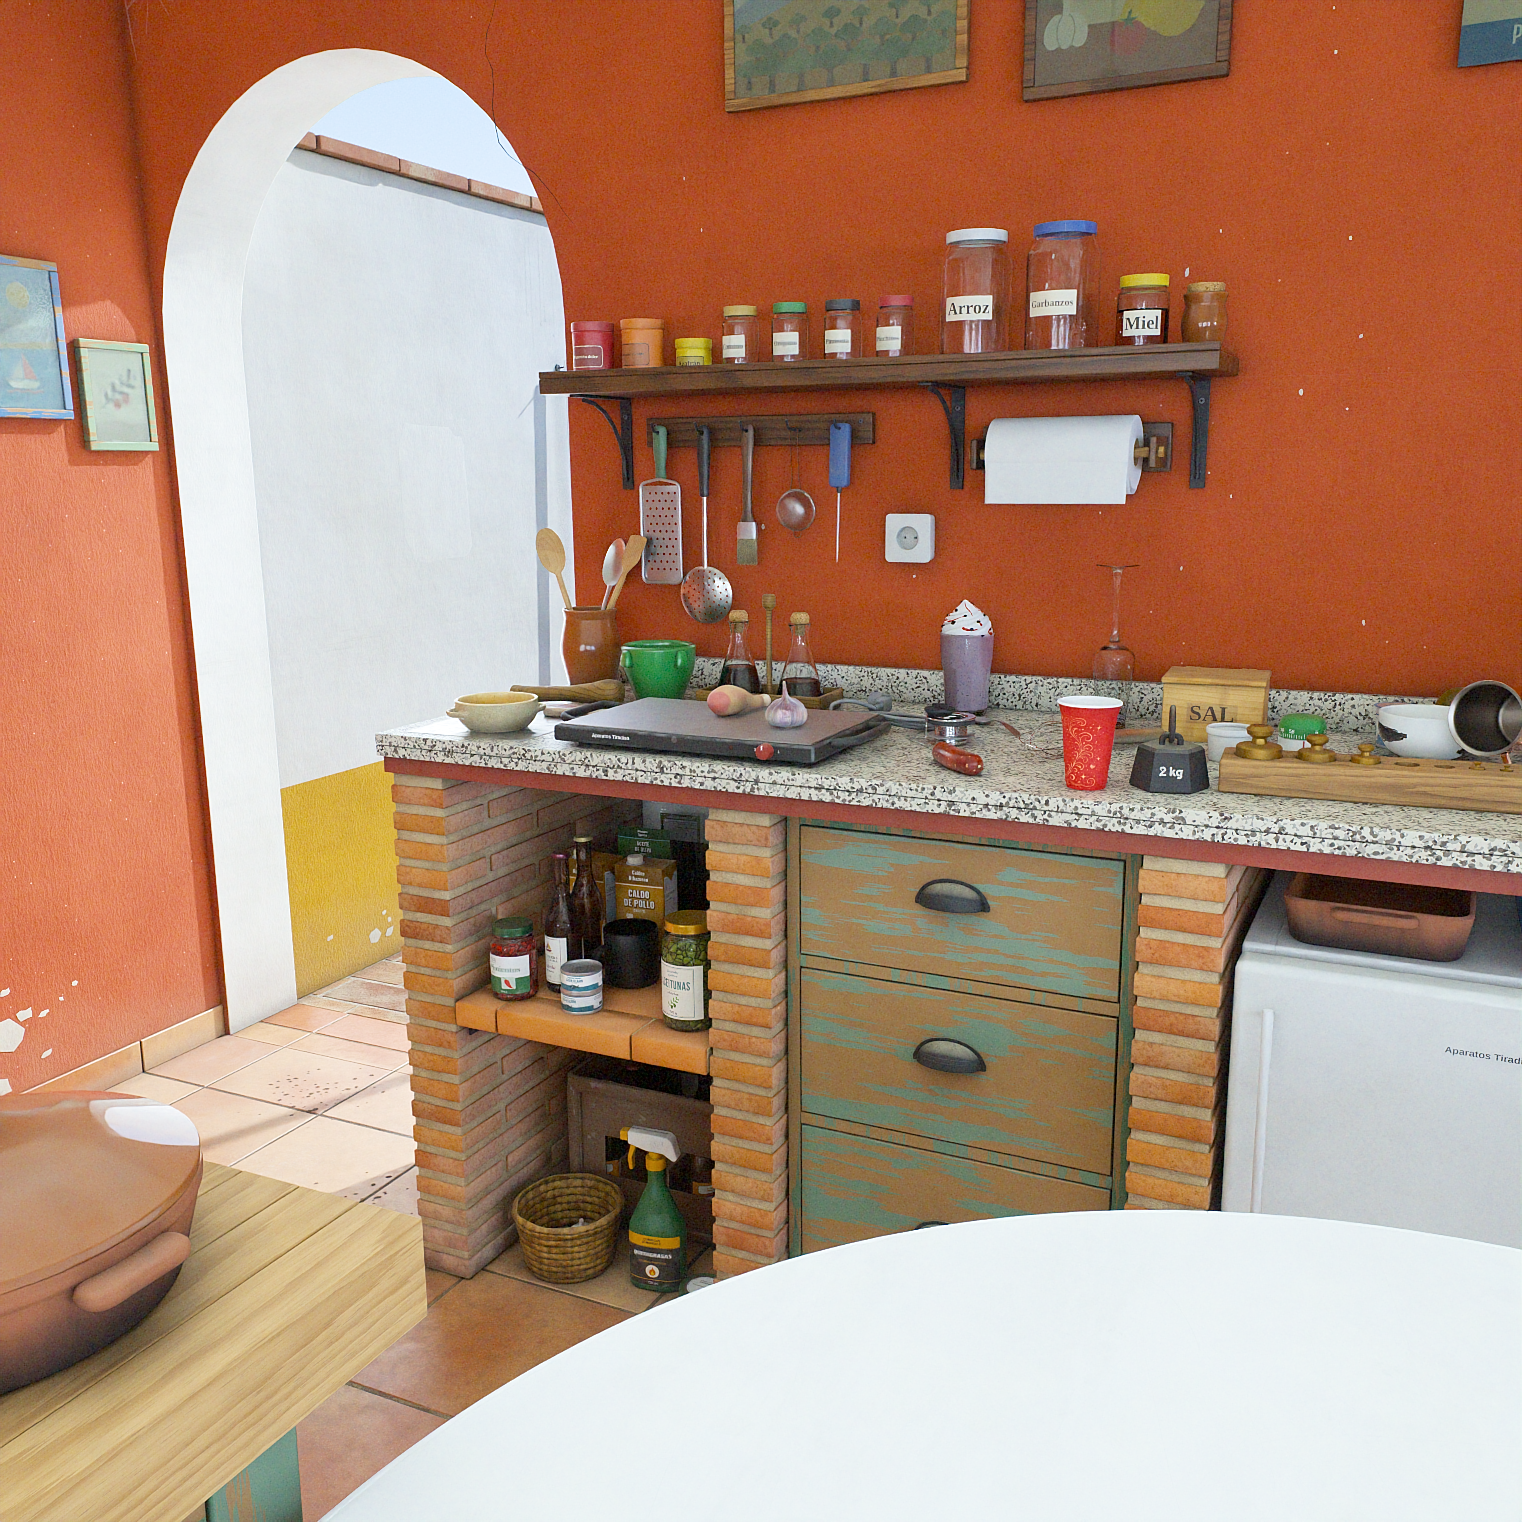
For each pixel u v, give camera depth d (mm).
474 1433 833
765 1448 818
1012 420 2176
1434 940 1652
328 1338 748
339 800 3658
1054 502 2140
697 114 2409
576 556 2683
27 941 2879
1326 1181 1685
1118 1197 1849
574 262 2566
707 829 1967
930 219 2269
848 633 2468
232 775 3301
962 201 2242
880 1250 1019
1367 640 2104
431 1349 2160
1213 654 2204
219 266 3115
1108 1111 1830
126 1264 679
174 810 3183
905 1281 981
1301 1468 800
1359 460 2064
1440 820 1597
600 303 2558
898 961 1922
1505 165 1920
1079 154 2152
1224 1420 840
